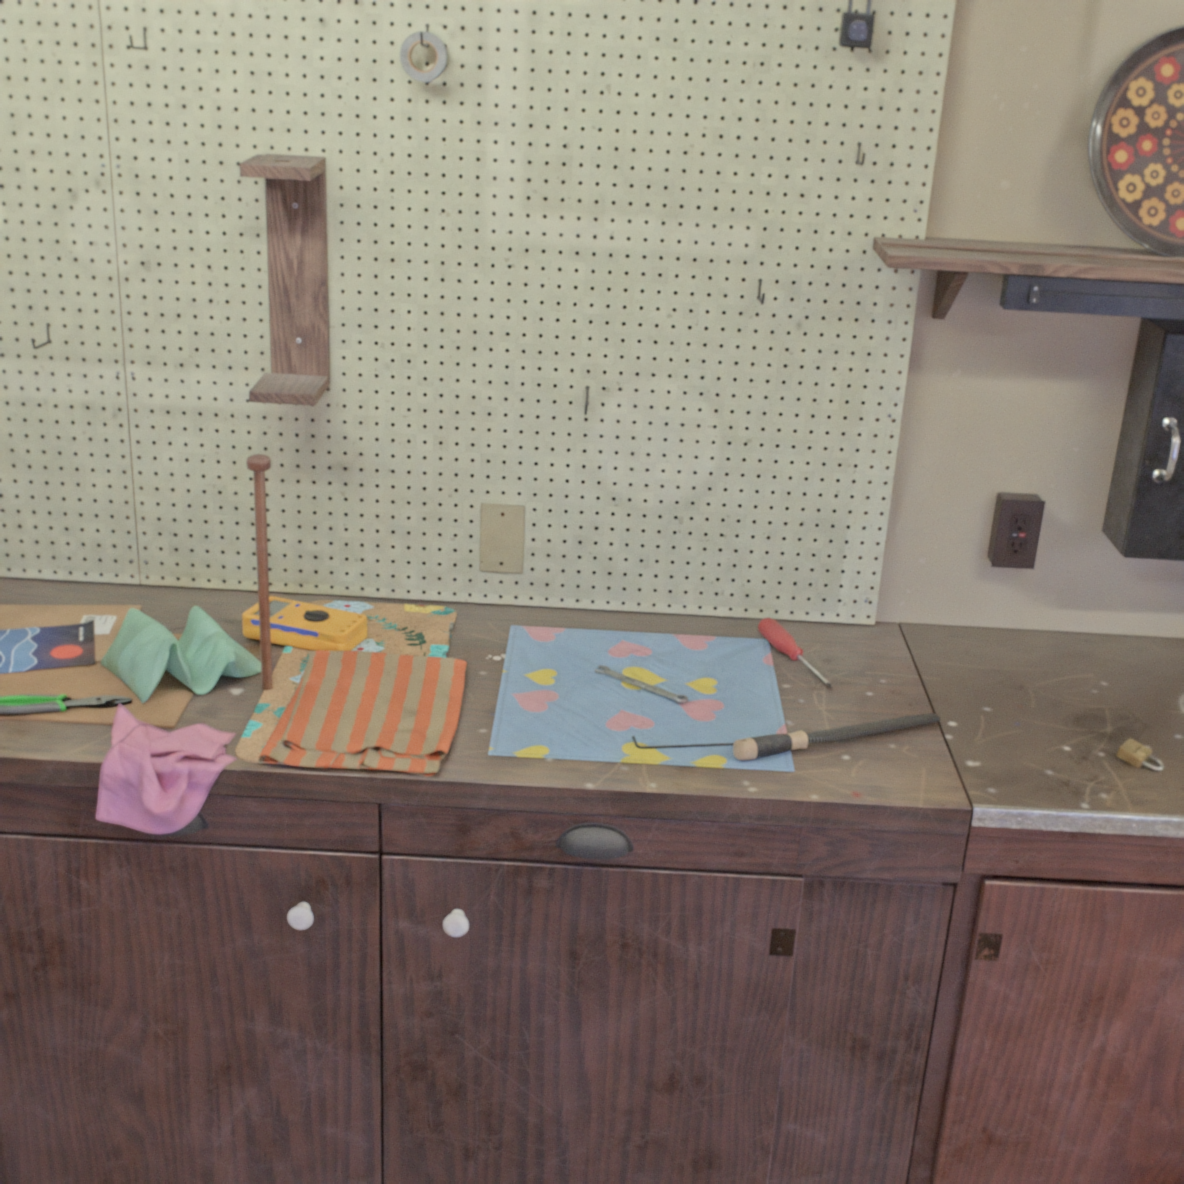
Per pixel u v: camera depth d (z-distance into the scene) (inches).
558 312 92.27
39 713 82.67
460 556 98.46
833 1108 87.49
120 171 89.53
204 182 89.69
